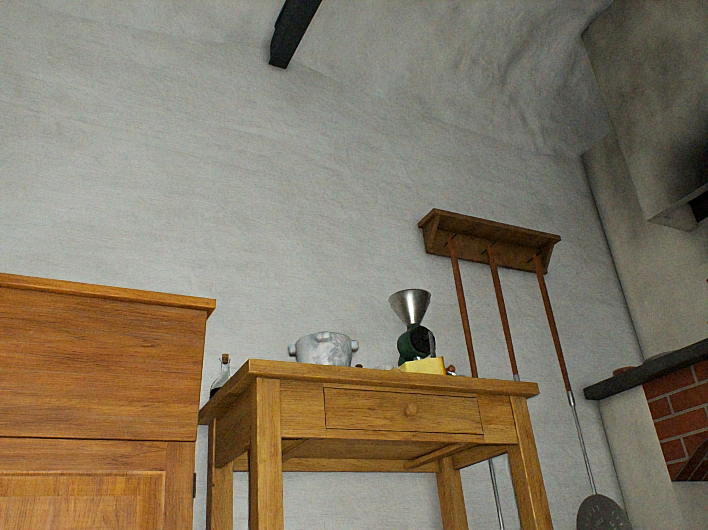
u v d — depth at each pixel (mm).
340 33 2841
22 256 1881
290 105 2668
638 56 2879
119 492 1236
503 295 2725
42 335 1297
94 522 1192
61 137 2118
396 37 2954
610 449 2583
